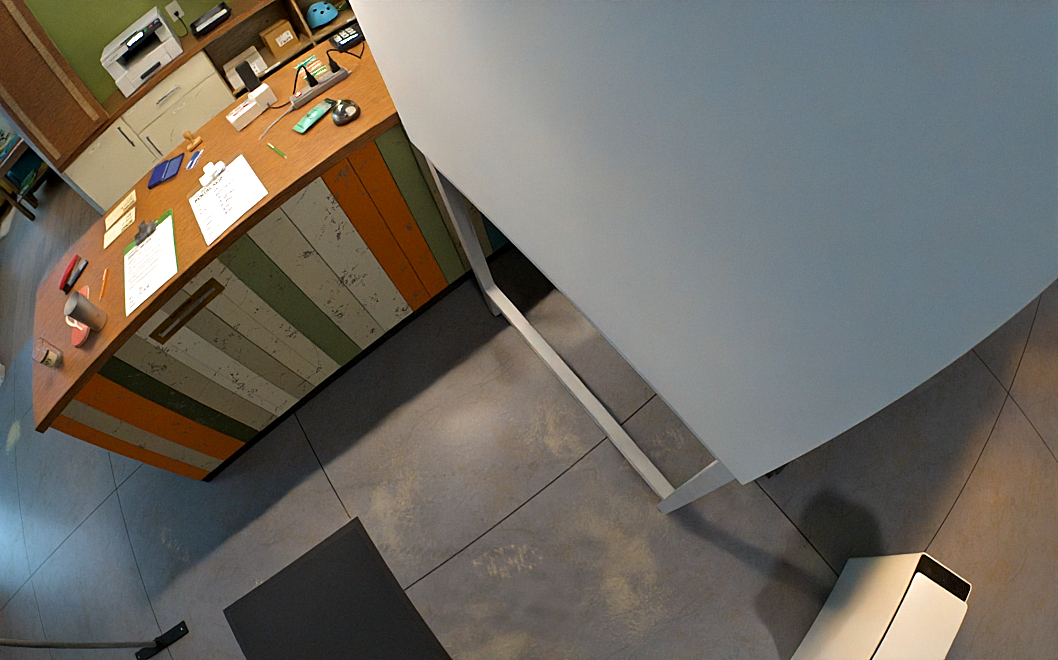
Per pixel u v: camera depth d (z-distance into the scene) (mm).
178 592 1586
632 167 414
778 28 191
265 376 1608
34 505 1931
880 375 273
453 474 1652
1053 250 110
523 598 1415
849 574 1144
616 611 1340
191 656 1443
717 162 311
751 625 1217
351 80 1313
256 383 1599
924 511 1205
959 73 117
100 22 1723
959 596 734
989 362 1344
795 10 174
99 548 1735
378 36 766
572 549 1462
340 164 1223
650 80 312
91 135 1852
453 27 510
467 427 1721
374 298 1710
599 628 1325
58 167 1786
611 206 498
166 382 1305
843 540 1259
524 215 765
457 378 1815
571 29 343
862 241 231
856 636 875
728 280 392
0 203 4092
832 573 1220
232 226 1112
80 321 1005
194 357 1325
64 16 1527
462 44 525
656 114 334
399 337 1944
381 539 1585
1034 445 1123
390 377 1870
